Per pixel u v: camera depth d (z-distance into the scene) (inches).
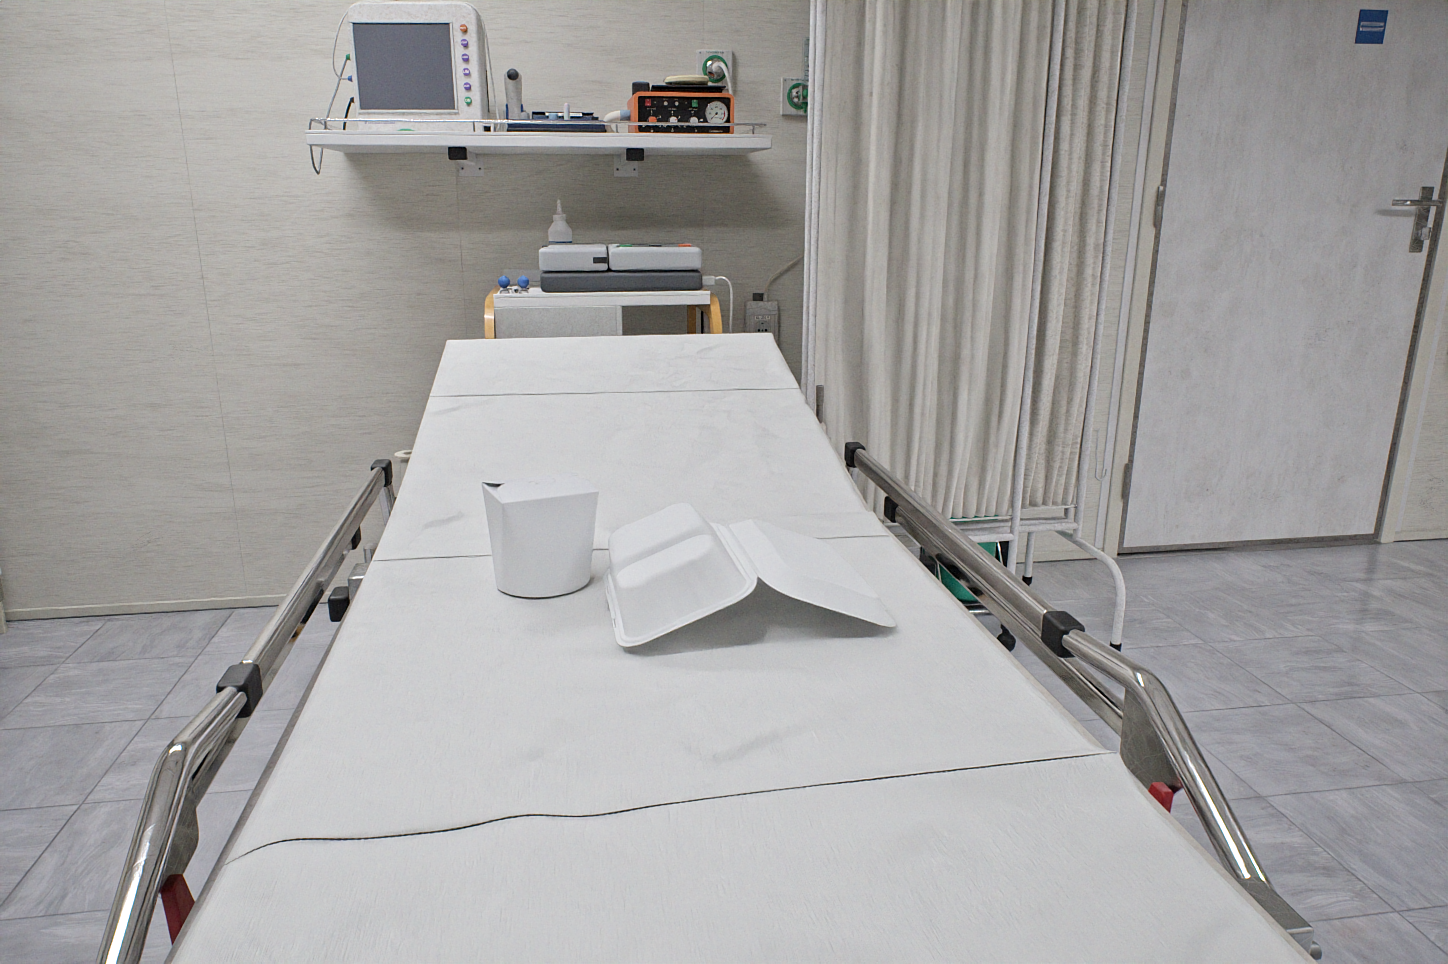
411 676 31.81
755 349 68.72
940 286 82.85
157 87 89.41
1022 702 30.22
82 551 99.42
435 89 83.88
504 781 25.96
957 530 46.96
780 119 98.44
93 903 59.90
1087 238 85.83
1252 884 25.45
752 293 102.71
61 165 89.92
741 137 84.71
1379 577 111.44
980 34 77.86
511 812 24.41
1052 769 25.94
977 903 21.55
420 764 26.69
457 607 37.23
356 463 101.22
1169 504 116.96
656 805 25.35
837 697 30.52
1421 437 119.87
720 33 95.43
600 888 21.90
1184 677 88.17
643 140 83.55
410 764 26.72
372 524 103.17
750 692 30.83
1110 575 112.04
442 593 38.53
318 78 91.20
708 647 33.92
